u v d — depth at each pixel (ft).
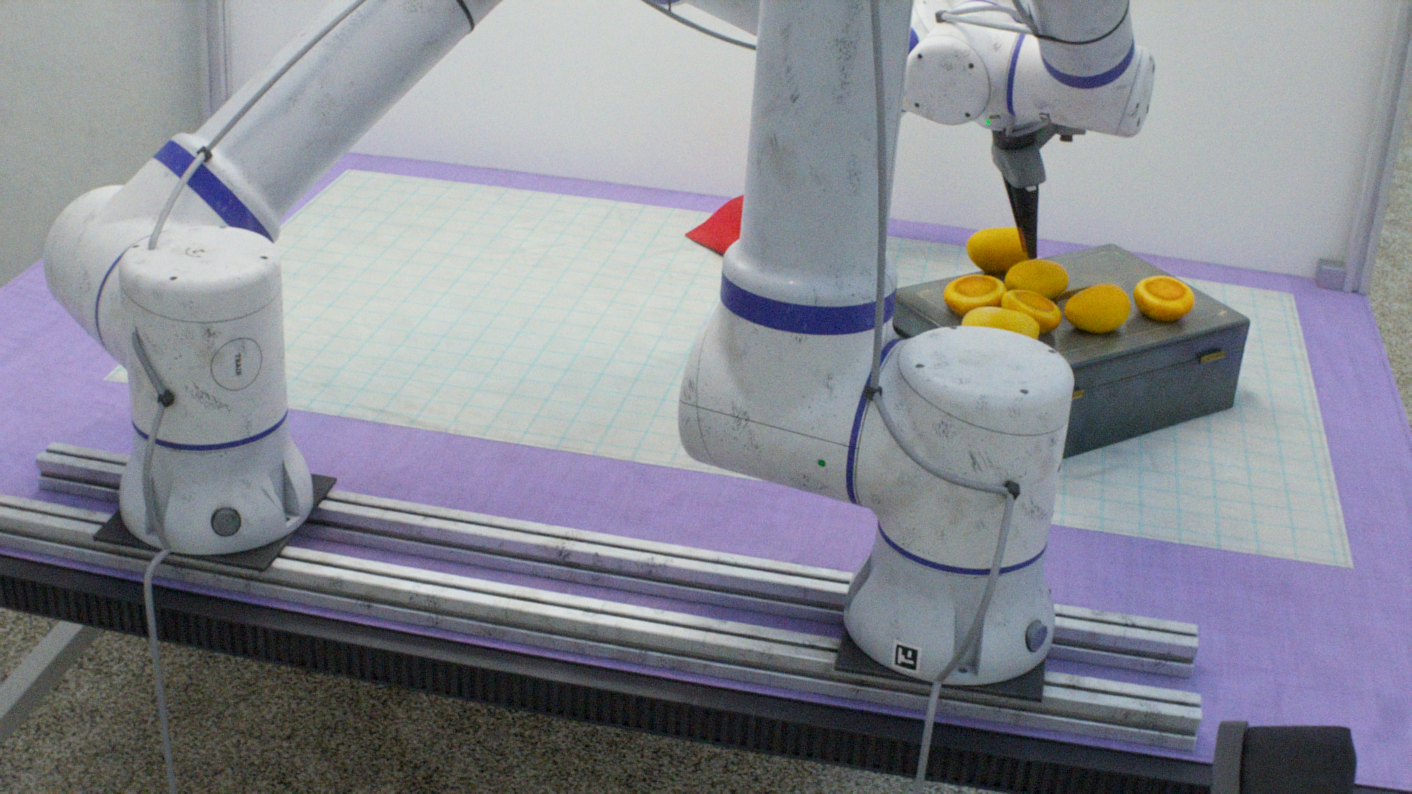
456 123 9.499
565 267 8.395
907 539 5.258
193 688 9.604
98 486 6.256
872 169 5.014
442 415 7.003
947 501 5.124
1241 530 6.539
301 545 6.096
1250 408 7.473
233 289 5.412
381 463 6.640
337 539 6.119
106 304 5.683
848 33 4.802
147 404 5.580
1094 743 5.342
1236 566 6.311
